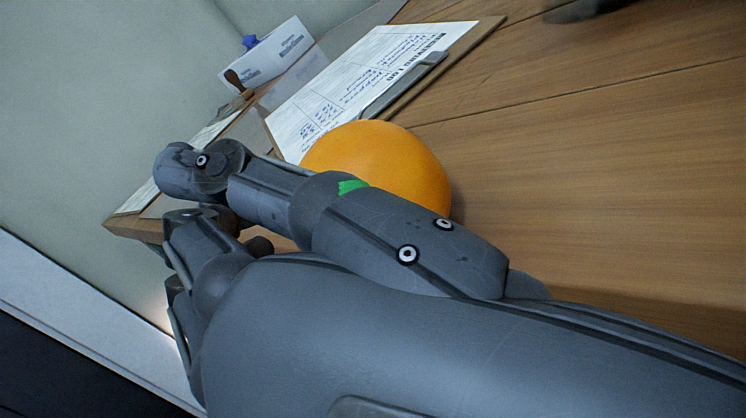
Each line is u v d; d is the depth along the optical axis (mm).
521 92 248
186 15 1083
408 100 340
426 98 327
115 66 977
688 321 121
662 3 227
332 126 397
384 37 530
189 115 1088
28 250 856
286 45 895
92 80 947
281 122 529
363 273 62
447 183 171
